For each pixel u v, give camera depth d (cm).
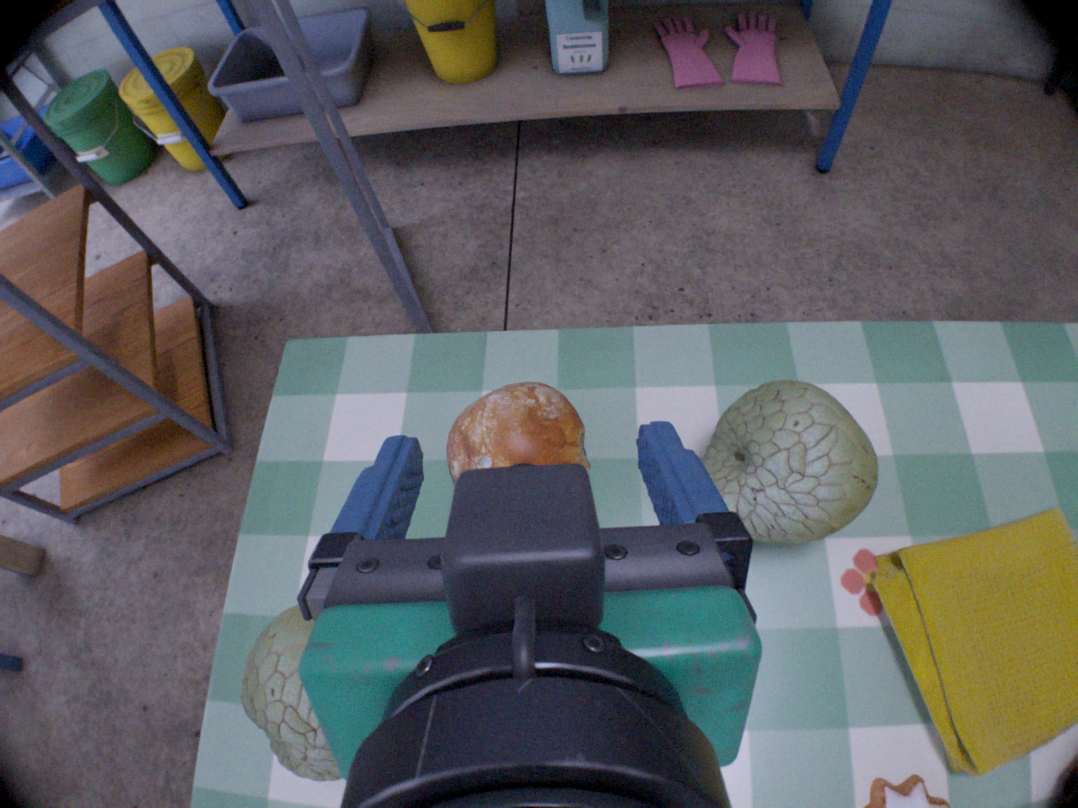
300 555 40.7
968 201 141.0
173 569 120.9
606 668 7.9
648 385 43.6
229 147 147.6
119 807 100.0
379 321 143.3
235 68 149.8
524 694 6.9
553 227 150.3
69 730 107.3
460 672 7.8
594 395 43.7
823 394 32.5
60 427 109.6
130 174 181.3
